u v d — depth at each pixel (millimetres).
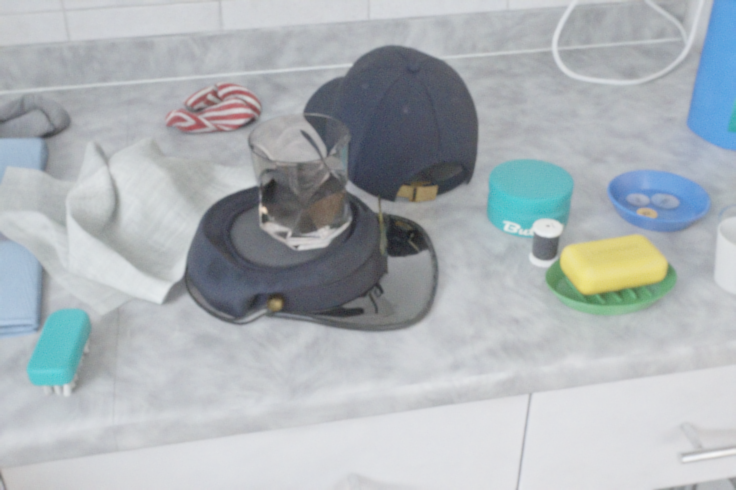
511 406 791
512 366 740
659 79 1212
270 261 773
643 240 808
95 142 970
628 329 776
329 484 802
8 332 775
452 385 731
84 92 1182
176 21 1185
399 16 1241
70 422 687
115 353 752
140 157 892
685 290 822
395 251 852
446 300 811
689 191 944
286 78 1218
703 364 774
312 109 1101
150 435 697
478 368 736
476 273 845
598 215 929
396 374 730
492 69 1241
